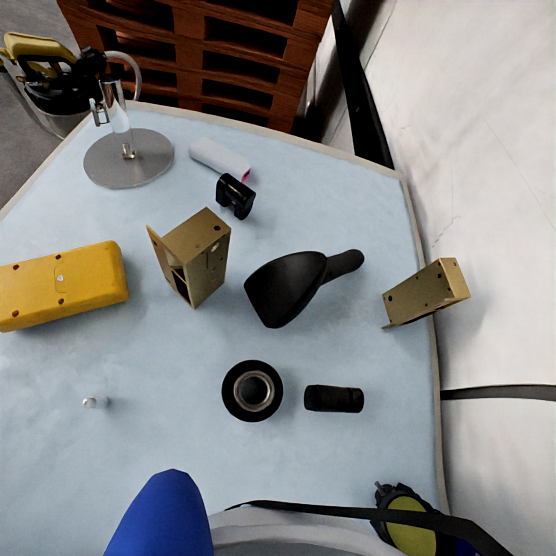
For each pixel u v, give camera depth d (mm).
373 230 380
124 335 233
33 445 169
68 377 200
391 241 380
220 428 216
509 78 276
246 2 1018
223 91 1254
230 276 290
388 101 637
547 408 182
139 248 278
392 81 624
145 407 208
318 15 822
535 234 221
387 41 690
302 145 437
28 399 182
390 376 279
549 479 176
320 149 445
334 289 315
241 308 276
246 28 1170
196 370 236
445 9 431
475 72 331
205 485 189
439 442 252
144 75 1192
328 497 204
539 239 216
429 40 465
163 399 216
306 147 437
